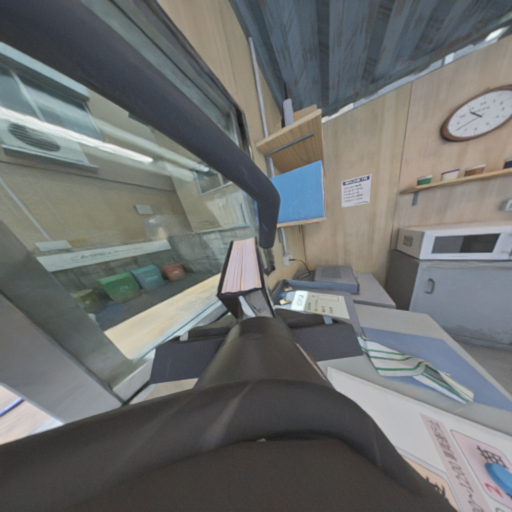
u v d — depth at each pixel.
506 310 0.716
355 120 0.941
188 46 0.281
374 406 0.279
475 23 0.657
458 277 0.750
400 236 1.037
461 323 0.829
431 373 0.319
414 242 0.869
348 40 0.641
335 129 1.006
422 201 0.952
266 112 0.674
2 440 0.196
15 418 0.221
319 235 1.381
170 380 0.080
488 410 0.256
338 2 0.516
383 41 0.649
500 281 0.684
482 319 0.776
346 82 0.852
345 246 1.309
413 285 0.863
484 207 0.840
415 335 0.422
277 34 0.581
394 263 1.107
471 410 0.259
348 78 0.838
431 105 0.780
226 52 0.408
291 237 1.033
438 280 0.796
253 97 0.555
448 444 0.224
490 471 0.195
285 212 0.666
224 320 0.144
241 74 0.479
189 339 0.098
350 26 0.597
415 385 0.305
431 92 0.763
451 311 0.828
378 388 0.307
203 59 0.328
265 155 0.624
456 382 0.293
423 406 0.270
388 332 0.445
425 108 0.793
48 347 0.135
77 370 0.150
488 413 0.253
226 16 0.414
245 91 0.500
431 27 0.639
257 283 0.118
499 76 0.661
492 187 0.798
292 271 1.025
